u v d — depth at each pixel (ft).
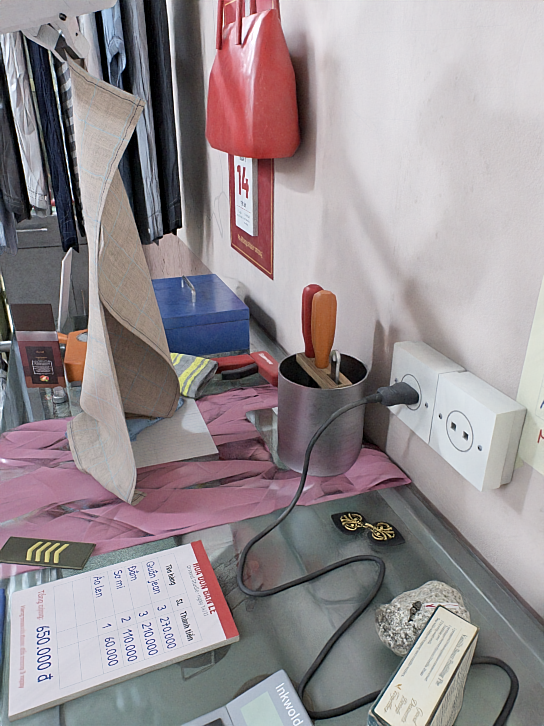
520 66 1.569
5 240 4.628
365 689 2.963
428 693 1.253
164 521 2.177
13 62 4.011
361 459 2.486
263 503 2.275
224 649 2.382
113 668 1.603
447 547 2.092
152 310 2.274
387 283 2.369
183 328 3.455
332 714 1.496
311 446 2.030
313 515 3.621
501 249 1.726
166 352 2.353
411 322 2.241
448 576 2.257
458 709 1.483
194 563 1.955
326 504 3.381
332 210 2.754
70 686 1.557
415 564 2.488
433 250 2.042
